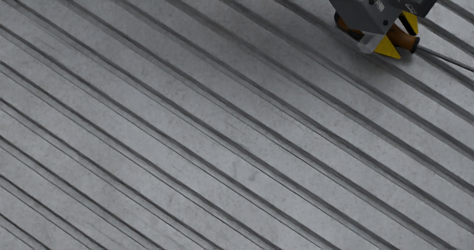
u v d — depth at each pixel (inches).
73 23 48.83
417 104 47.64
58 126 47.36
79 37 48.63
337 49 48.42
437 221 46.05
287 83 47.94
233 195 46.42
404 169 46.74
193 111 47.56
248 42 48.54
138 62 48.26
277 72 48.10
